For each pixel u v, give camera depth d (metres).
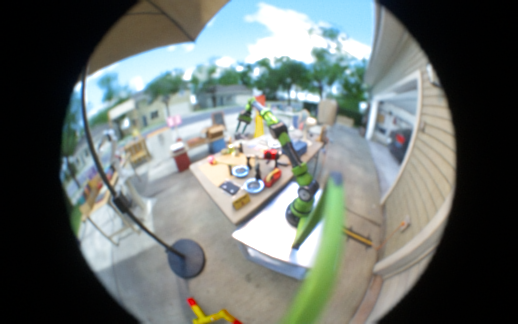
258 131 2.619
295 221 0.527
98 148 0.389
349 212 1.175
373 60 1.168
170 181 1.828
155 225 0.996
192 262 0.699
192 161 2.476
